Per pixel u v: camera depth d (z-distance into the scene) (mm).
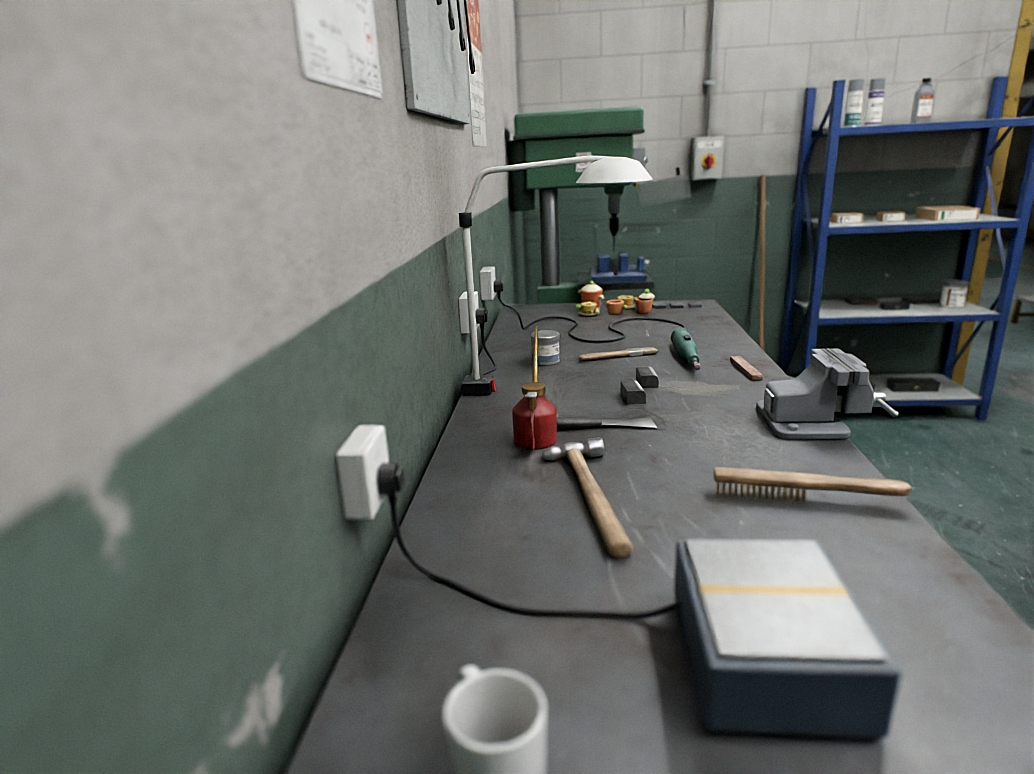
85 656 370
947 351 3523
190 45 480
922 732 590
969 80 3124
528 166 1328
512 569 852
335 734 618
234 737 528
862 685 559
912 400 3259
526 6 3190
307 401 680
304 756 597
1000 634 700
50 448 348
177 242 461
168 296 450
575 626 743
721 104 3257
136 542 414
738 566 690
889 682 555
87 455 374
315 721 634
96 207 383
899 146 3247
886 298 3475
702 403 1370
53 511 349
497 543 911
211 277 504
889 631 712
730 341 1793
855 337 3584
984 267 3398
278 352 615
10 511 323
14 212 327
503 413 1371
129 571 407
